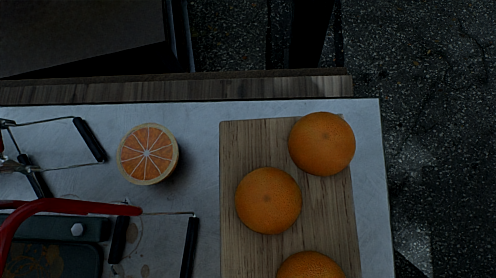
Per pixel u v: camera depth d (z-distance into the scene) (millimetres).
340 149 301
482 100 1228
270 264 313
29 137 410
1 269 134
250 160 343
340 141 301
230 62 1426
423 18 1349
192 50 1437
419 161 1204
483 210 1131
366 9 1398
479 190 1149
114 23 1027
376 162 341
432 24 1337
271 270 312
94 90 414
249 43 1437
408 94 1275
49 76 1351
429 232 1138
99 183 380
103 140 394
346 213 315
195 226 341
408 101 1268
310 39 1076
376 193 333
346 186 322
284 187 301
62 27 1053
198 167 368
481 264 1089
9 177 400
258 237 321
